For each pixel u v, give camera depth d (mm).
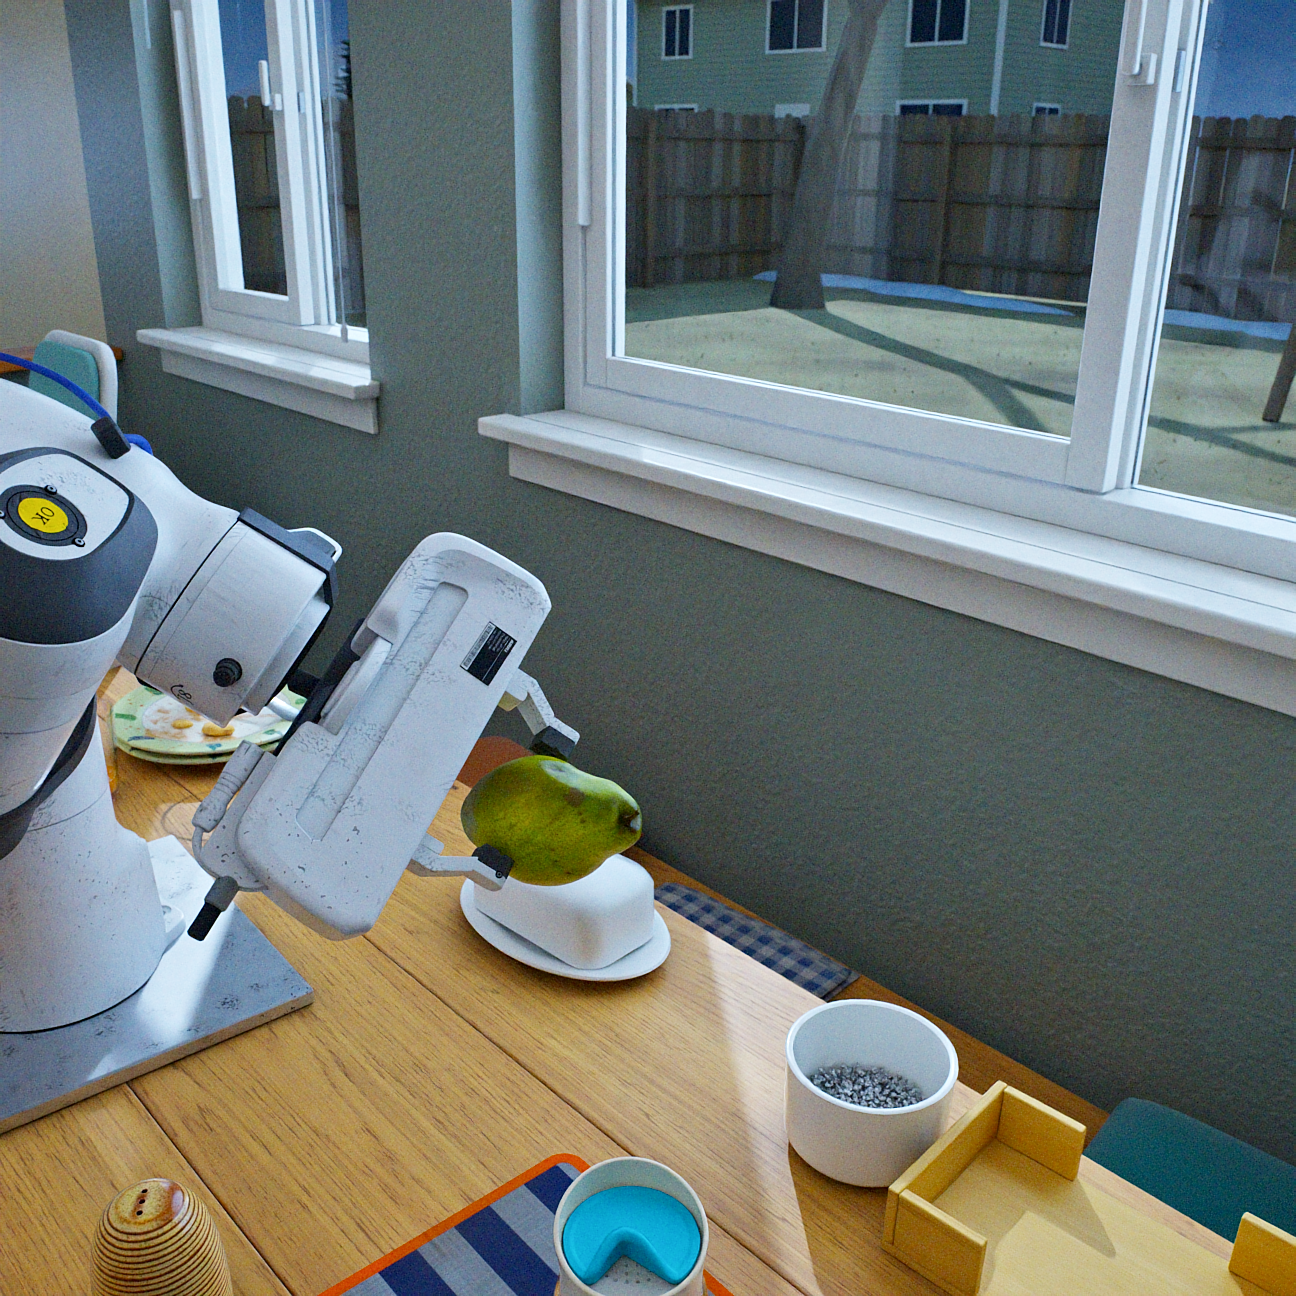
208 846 539
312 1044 831
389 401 1856
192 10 2172
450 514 1809
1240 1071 1096
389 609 584
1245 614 958
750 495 1296
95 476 499
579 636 1654
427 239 1686
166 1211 598
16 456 472
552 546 1649
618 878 903
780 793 1445
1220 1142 1028
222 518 553
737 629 1431
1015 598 1136
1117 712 1102
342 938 551
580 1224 551
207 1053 820
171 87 2259
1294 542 1023
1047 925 1213
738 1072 811
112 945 844
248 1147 743
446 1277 655
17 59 2621
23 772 489
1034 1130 724
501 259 1580
